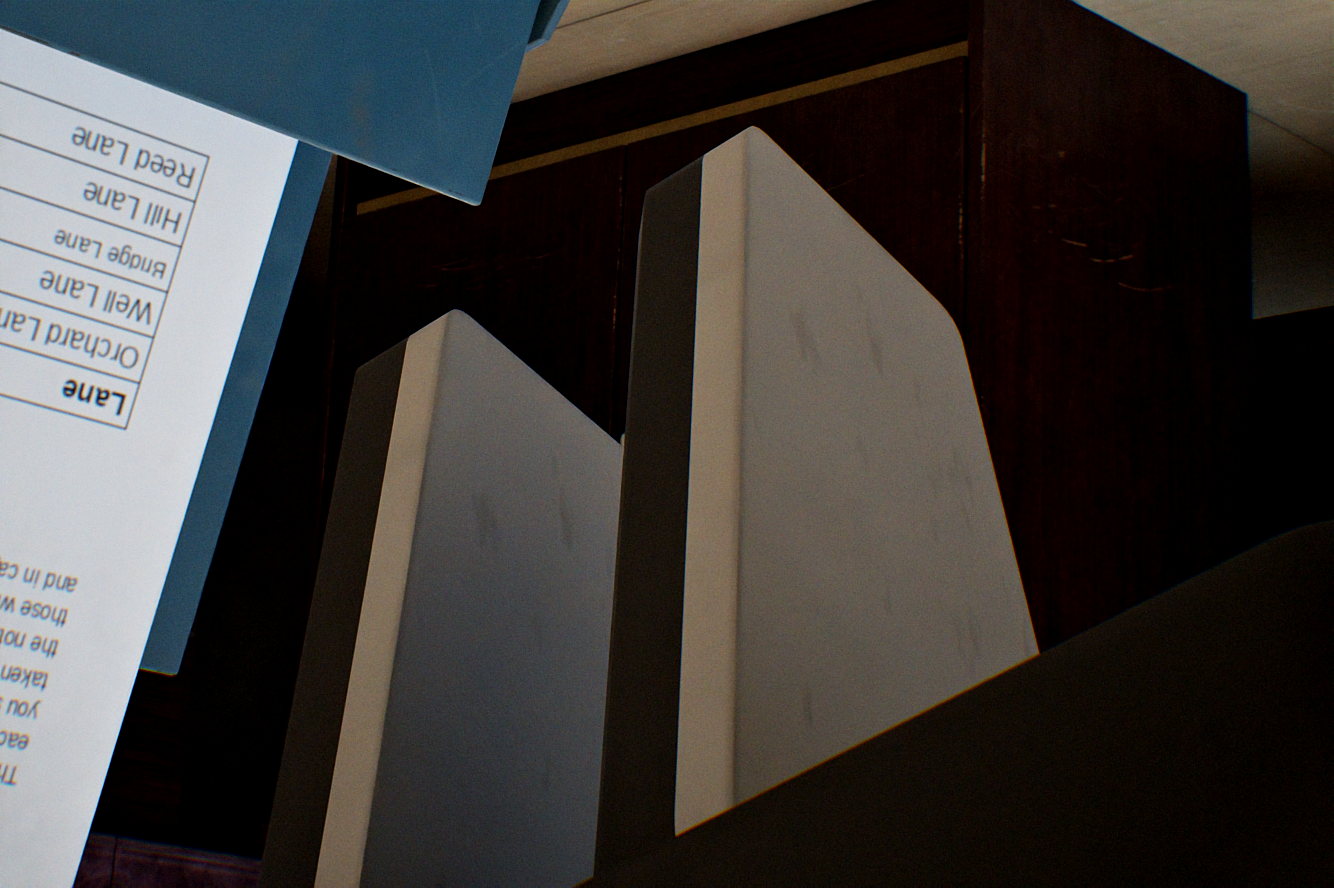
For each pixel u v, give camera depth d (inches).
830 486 5.83
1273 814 3.56
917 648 5.76
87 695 28.52
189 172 28.64
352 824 5.58
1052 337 102.75
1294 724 3.62
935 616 5.91
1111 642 3.90
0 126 27.21
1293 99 115.83
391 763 5.70
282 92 26.48
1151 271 108.10
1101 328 105.04
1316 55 111.50
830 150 106.70
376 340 120.98
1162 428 106.58
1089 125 107.05
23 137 27.38
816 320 6.22
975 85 102.98
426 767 5.79
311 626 6.22
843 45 109.28
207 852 114.79
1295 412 114.03
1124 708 3.82
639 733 5.17
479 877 5.74
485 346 6.88
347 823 5.59
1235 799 3.61
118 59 25.30
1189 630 3.82
